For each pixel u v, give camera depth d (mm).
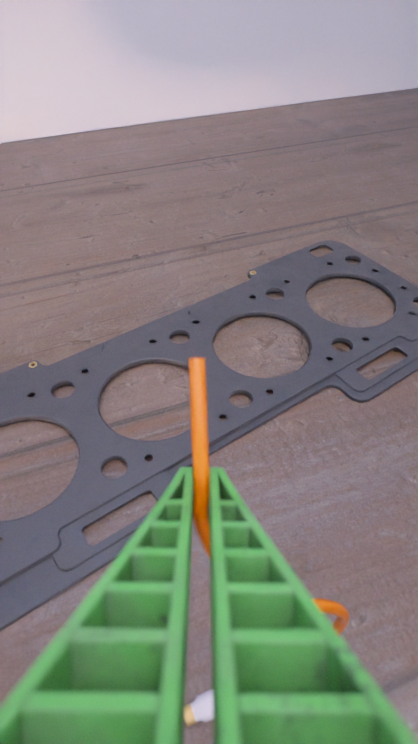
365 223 539
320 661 75
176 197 582
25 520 285
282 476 315
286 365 385
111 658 75
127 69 694
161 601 87
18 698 62
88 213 555
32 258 491
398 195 586
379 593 264
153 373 379
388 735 59
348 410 353
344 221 542
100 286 458
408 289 442
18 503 301
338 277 468
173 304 439
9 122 686
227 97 769
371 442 333
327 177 620
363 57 803
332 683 73
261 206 566
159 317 426
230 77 750
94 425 334
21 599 258
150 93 726
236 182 610
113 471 317
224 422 336
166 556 100
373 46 797
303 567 274
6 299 444
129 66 692
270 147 687
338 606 187
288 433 339
